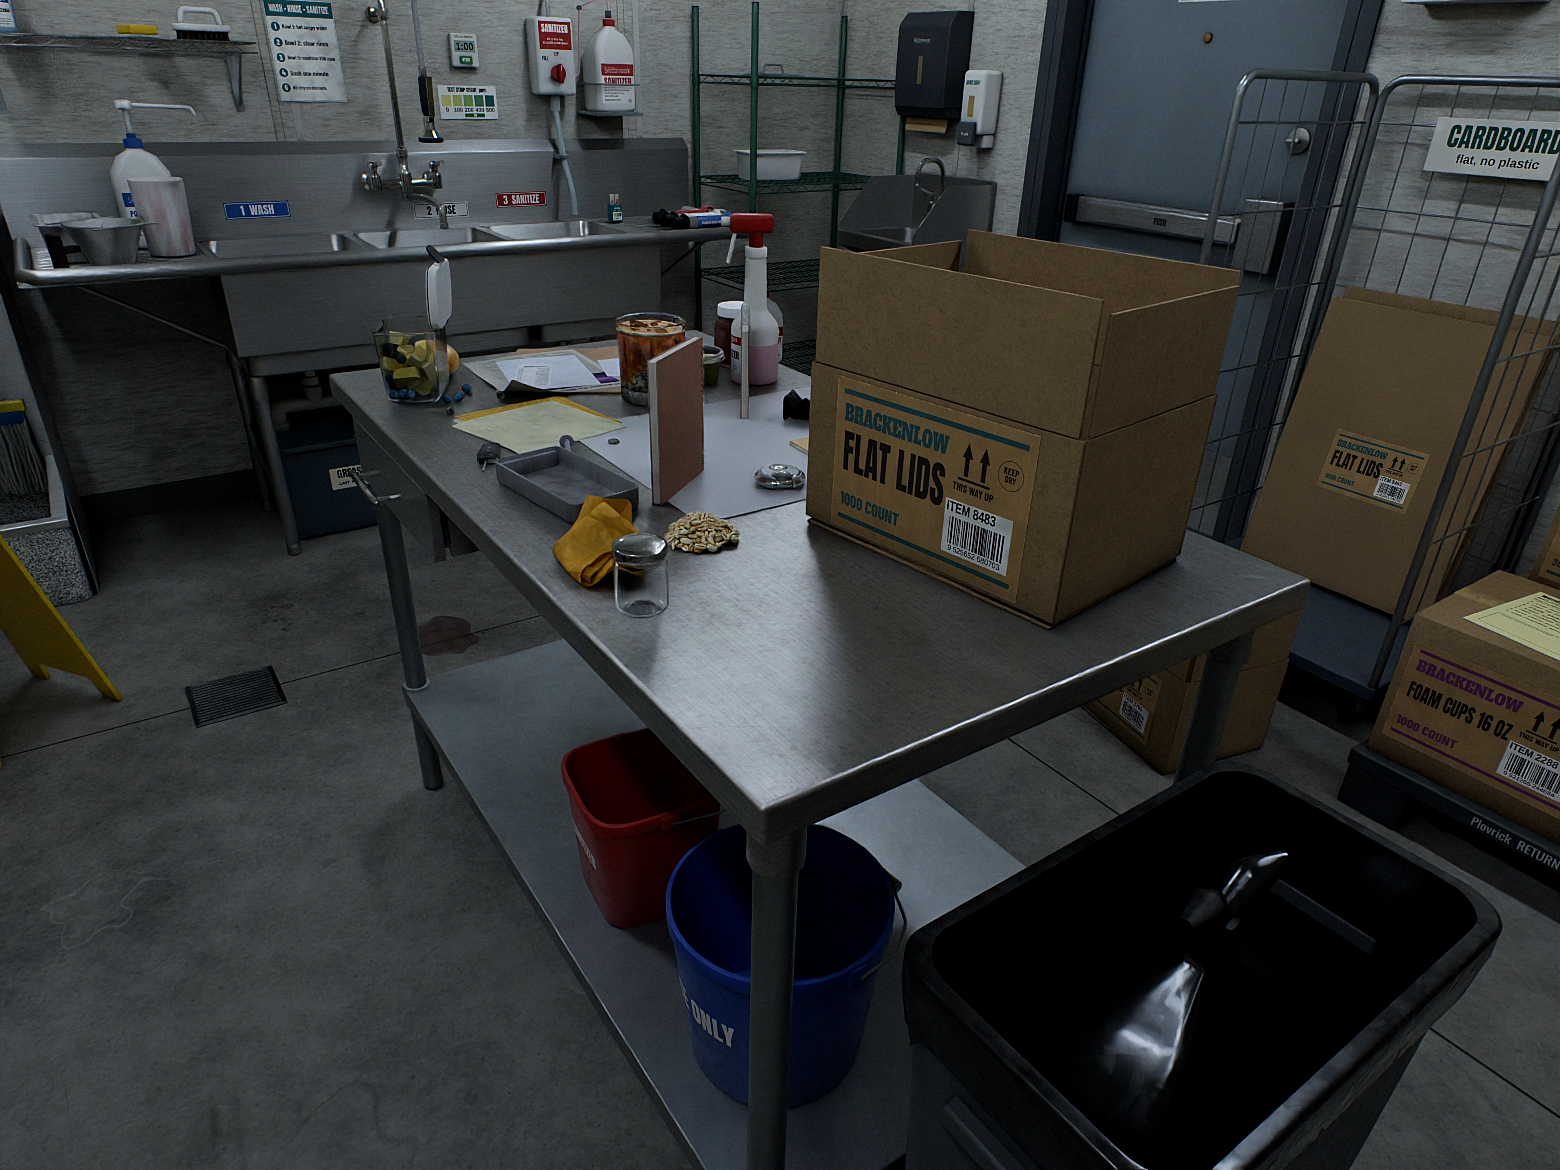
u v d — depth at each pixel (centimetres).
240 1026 161.9
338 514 328.3
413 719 207.5
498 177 355.7
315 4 310.3
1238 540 306.7
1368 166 263.4
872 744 82.9
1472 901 93.7
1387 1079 95.9
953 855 165.1
